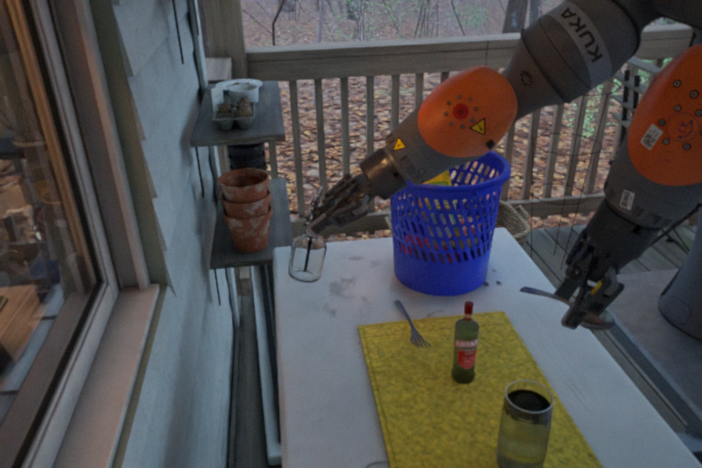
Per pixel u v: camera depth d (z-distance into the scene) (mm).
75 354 917
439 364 1062
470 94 866
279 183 2153
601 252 754
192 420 1323
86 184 1023
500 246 1450
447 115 875
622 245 720
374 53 2544
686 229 3075
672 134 633
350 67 2563
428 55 2585
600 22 833
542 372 1037
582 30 836
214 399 1701
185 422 1219
